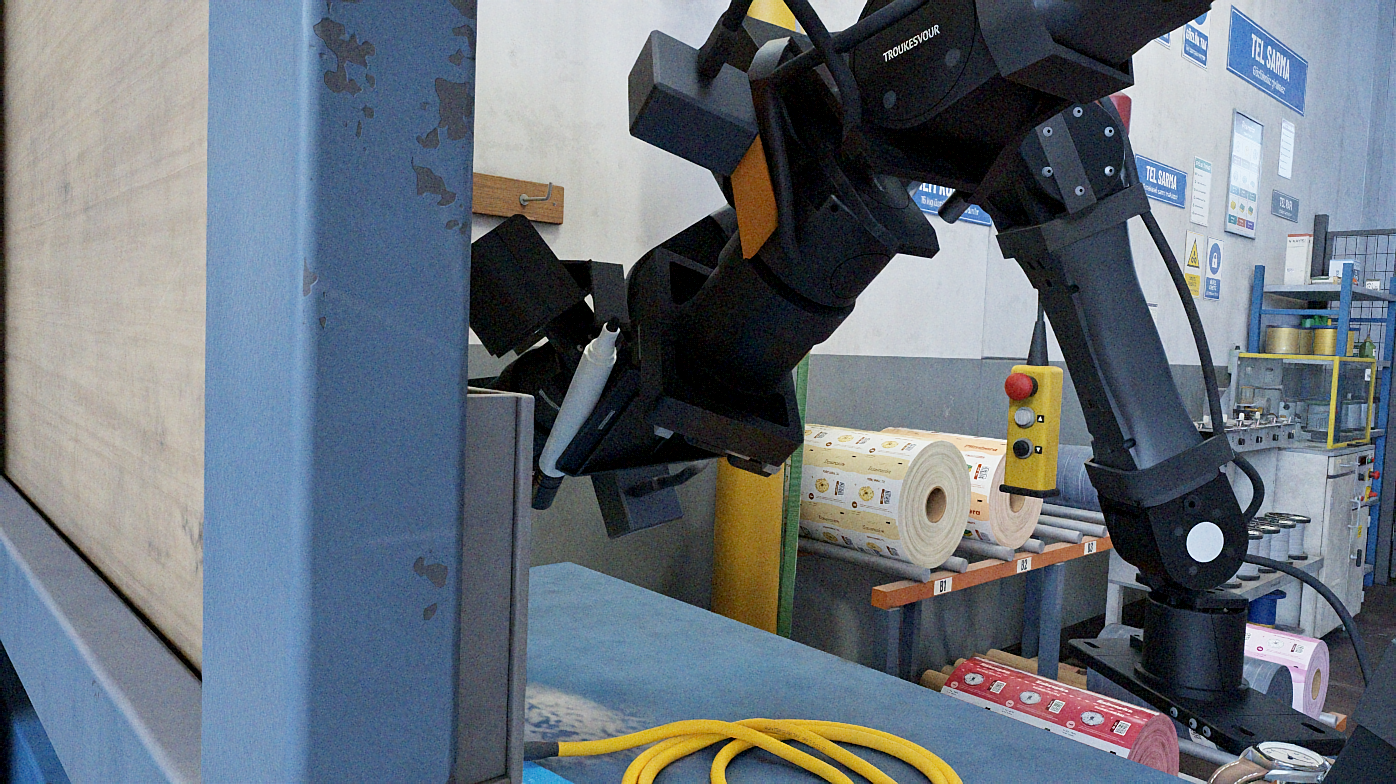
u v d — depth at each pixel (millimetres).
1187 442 602
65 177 269
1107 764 535
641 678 639
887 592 2022
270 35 88
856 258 370
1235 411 3966
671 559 2311
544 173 1989
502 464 173
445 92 92
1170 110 4076
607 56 2075
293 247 85
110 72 224
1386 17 6263
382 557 91
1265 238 4998
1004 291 3265
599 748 515
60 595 206
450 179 93
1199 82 4264
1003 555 2355
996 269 3220
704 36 2260
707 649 704
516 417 174
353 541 89
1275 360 4407
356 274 87
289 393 86
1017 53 297
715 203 2323
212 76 102
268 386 90
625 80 2113
